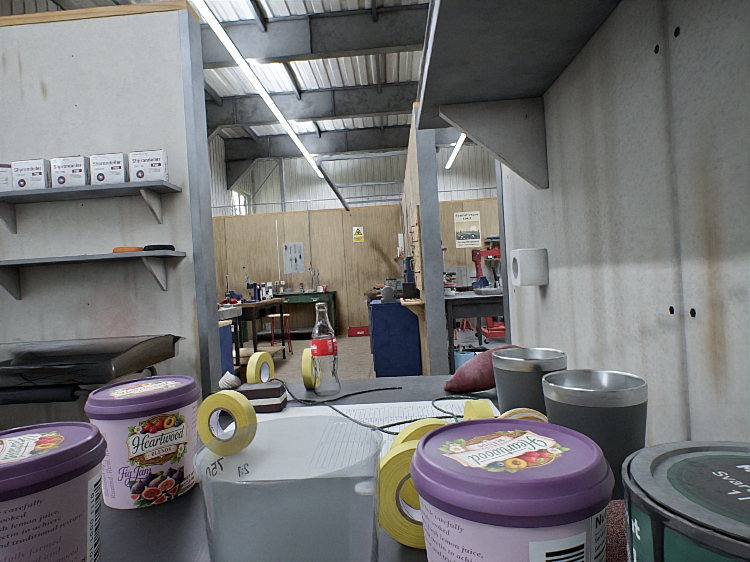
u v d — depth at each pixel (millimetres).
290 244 9527
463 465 263
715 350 395
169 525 439
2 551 296
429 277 3927
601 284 603
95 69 2370
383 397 858
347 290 9490
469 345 5774
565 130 692
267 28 7005
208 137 9719
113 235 2373
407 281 5300
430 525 265
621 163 533
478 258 7566
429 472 261
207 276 2389
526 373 520
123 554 395
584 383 454
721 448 226
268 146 12385
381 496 379
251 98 9758
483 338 7823
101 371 1656
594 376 451
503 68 658
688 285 426
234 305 5547
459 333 8646
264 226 9570
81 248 2382
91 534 343
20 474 300
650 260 486
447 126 904
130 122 2363
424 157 3920
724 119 368
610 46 543
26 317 2401
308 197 14870
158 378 569
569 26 553
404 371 5256
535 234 865
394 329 5258
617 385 437
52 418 2399
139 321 2369
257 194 14957
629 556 202
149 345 1928
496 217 9317
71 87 2378
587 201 631
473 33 556
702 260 404
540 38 578
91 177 2376
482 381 812
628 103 510
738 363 369
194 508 470
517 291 1014
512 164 780
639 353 519
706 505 177
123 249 2184
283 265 9556
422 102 771
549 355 579
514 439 298
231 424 745
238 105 9774
